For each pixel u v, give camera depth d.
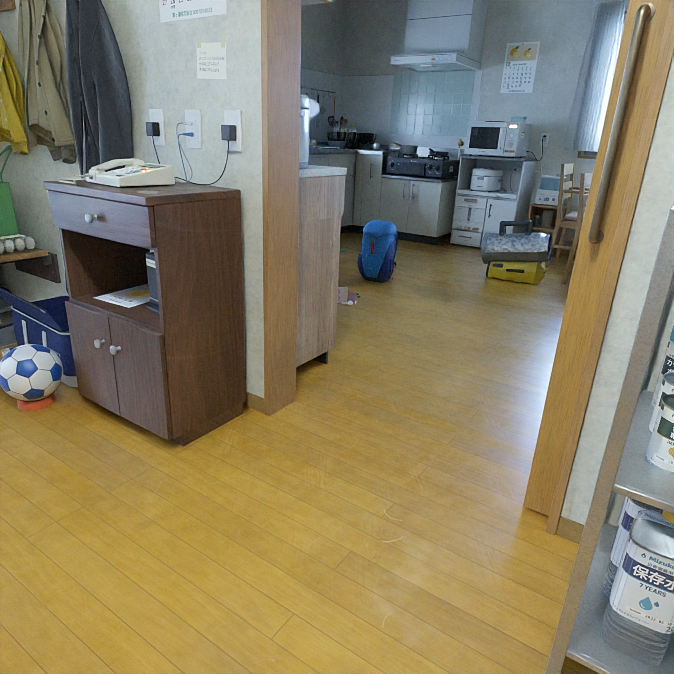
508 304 3.347
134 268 1.933
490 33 4.846
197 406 1.694
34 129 2.115
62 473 1.536
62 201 1.592
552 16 4.531
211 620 1.095
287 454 1.675
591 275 1.205
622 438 0.794
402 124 5.566
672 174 1.027
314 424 1.856
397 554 1.292
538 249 3.707
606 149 1.119
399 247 4.961
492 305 3.312
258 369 1.875
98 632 1.059
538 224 4.833
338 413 1.937
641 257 1.097
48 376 1.823
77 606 1.114
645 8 0.982
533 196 5.026
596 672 1.023
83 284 1.781
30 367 1.784
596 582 1.107
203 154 1.735
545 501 1.429
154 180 1.586
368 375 2.258
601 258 1.183
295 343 1.921
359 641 1.064
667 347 1.037
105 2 1.800
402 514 1.430
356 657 1.031
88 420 1.818
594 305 1.219
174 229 1.452
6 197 2.319
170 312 1.510
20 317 2.138
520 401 2.089
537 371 2.374
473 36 4.684
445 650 1.054
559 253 4.774
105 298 1.755
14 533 1.304
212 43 1.584
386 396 2.081
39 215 2.446
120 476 1.534
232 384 1.812
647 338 0.737
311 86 5.419
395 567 1.252
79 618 1.087
